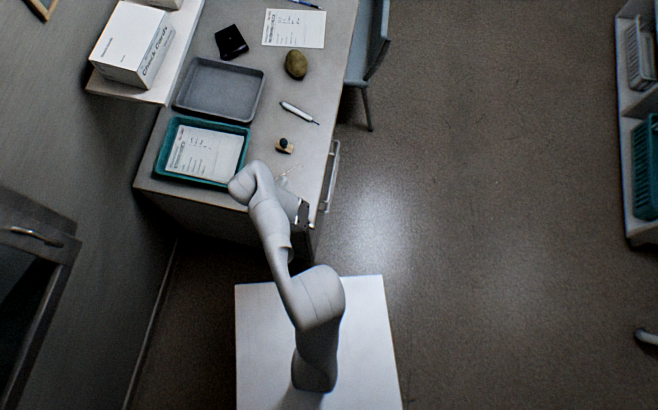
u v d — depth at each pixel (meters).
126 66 1.237
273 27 1.924
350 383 1.578
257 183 1.238
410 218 2.296
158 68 1.333
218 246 2.317
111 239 1.666
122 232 1.734
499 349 2.061
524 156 2.373
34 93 1.170
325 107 1.767
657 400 1.960
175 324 2.198
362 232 2.288
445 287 2.167
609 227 2.218
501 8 2.720
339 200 2.356
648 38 2.405
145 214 1.893
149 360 2.150
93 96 1.408
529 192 2.303
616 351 2.031
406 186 2.358
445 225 2.271
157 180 1.708
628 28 2.432
